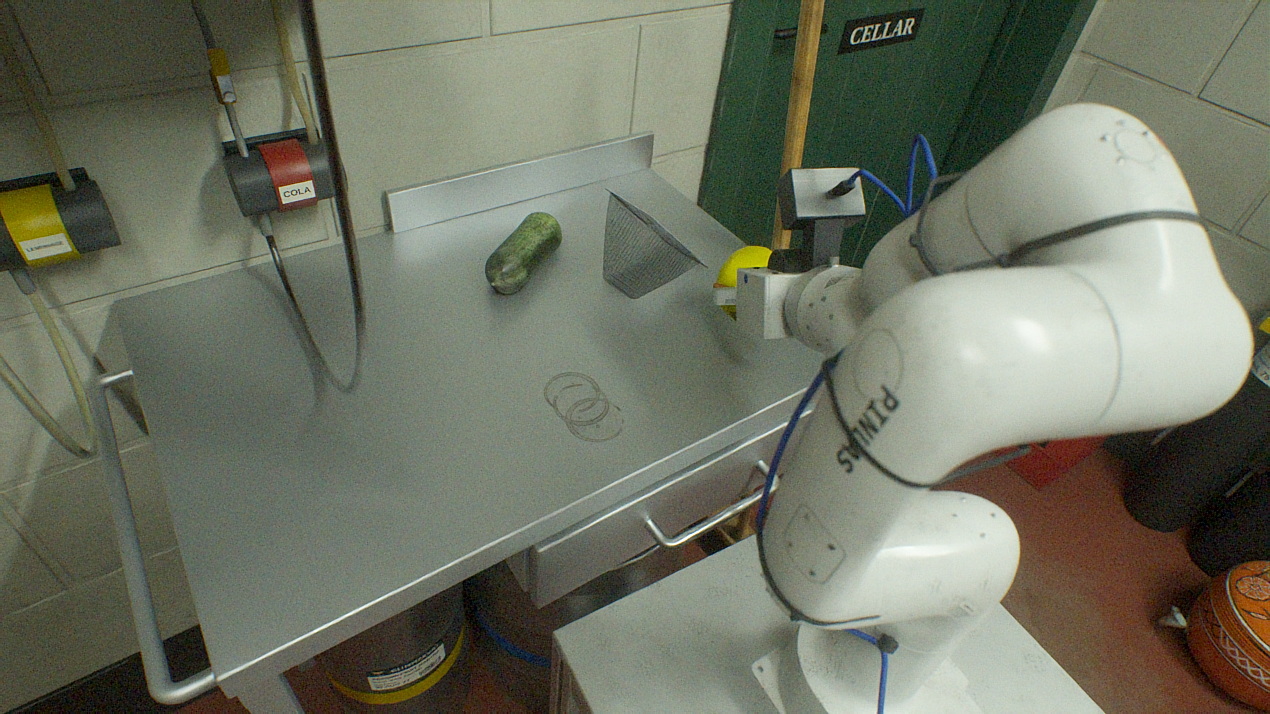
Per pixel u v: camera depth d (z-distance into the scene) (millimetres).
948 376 293
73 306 800
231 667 538
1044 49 1669
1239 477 1778
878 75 1566
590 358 817
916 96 1697
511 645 1232
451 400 751
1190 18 1564
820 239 630
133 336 776
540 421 741
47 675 1100
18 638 1027
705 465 771
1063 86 1818
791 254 668
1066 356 293
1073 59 1763
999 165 370
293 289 856
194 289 840
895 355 308
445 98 896
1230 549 1696
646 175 1132
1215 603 1497
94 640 1111
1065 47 1665
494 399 758
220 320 806
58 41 651
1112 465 2000
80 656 1115
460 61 878
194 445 680
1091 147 337
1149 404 310
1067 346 293
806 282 615
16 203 658
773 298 648
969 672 682
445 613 1103
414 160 924
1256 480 1652
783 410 811
